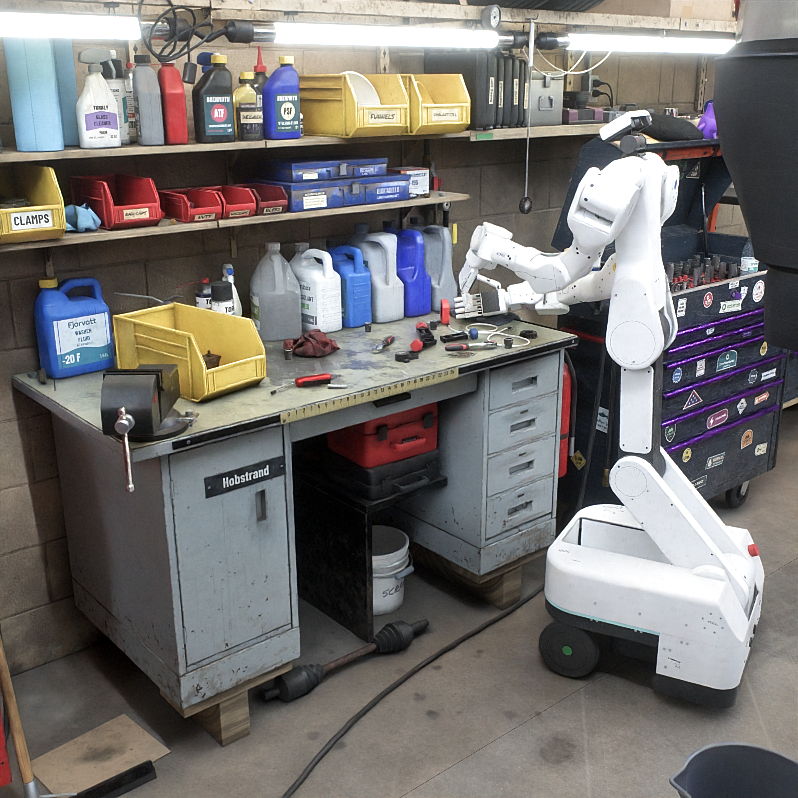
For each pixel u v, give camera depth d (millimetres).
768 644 3099
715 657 2666
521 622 3233
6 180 2573
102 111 2429
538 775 2521
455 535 3198
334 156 3128
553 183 4004
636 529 3224
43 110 2325
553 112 3536
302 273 3115
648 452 2804
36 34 2131
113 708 2801
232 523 2448
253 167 3074
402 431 2998
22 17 2098
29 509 2857
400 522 3419
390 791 2468
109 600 2736
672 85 4369
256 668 2613
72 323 2647
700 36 4261
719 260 3923
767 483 4330
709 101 4351
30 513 2862
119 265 2859
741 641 2658
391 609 3290
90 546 2764
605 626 2803
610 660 3018
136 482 2403
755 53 1066
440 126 3009
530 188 3922
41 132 2338
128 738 2666
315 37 2581
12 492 2810
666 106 4373
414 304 3328
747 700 2821
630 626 2761
